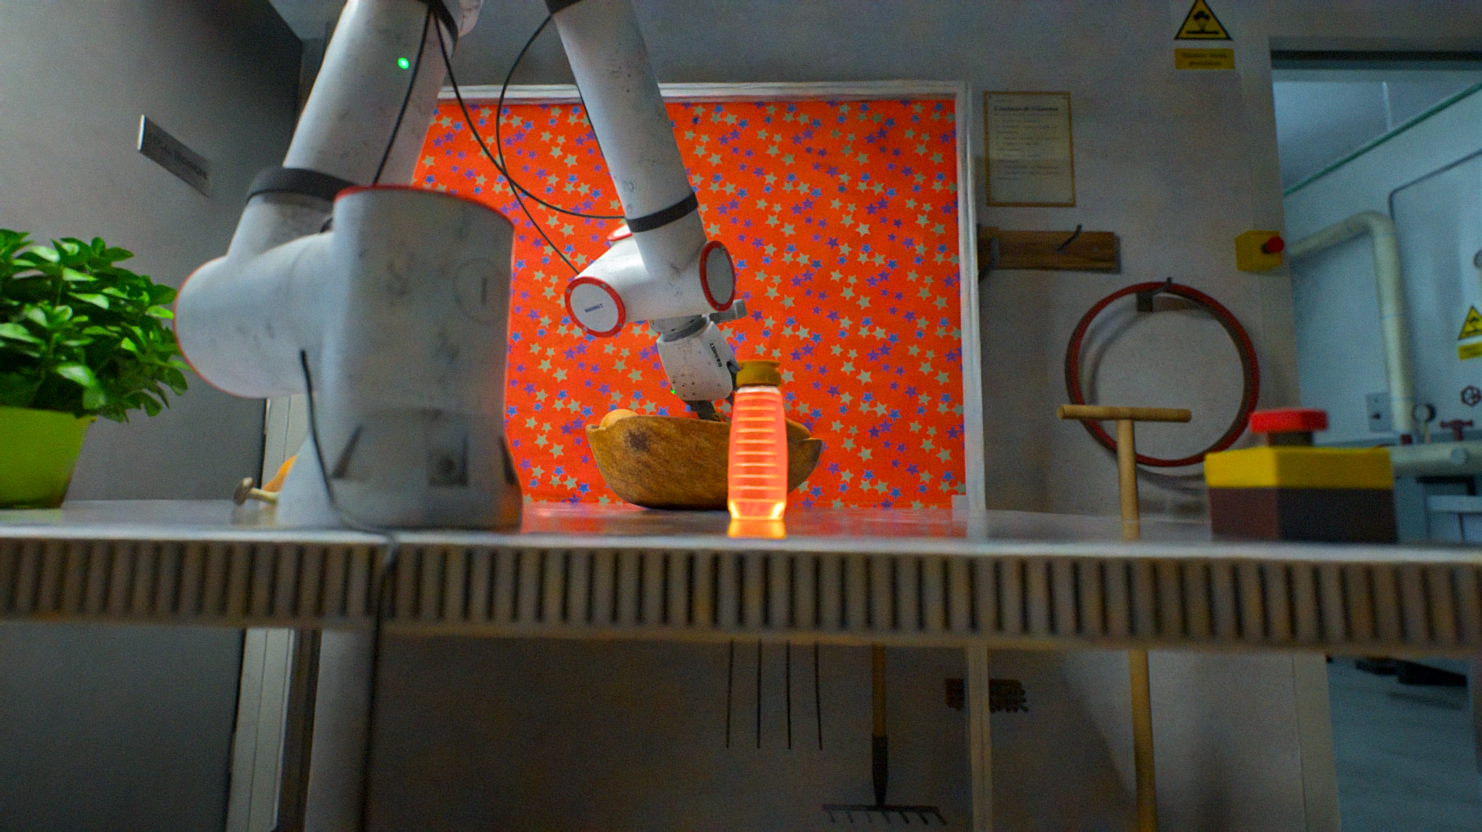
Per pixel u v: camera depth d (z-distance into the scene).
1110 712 1.711
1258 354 1.821
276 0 1.987
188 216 1.518
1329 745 1.689
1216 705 1.710
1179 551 0.365
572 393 1.569
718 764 1.706
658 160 0.734
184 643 1.542
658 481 0.939
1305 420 0.443
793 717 1.718
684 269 0.784
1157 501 1.775
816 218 1.599
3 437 0.646
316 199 0.543
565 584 0.363
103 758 1.326
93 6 1.258
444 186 1.647
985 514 0.989
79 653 1.265
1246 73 1.917
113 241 1.317
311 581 0.366
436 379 0.450
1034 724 1.709
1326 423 0.446
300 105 1.934
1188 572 0.349
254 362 0.519
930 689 1.723
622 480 0.960
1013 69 1.933
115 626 1.347
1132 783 1.689
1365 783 2.285
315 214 0.540
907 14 1.958
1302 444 0.449
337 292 0.457
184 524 0.425
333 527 0.416
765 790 1.697
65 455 0.691
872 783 1.696
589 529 0.436
